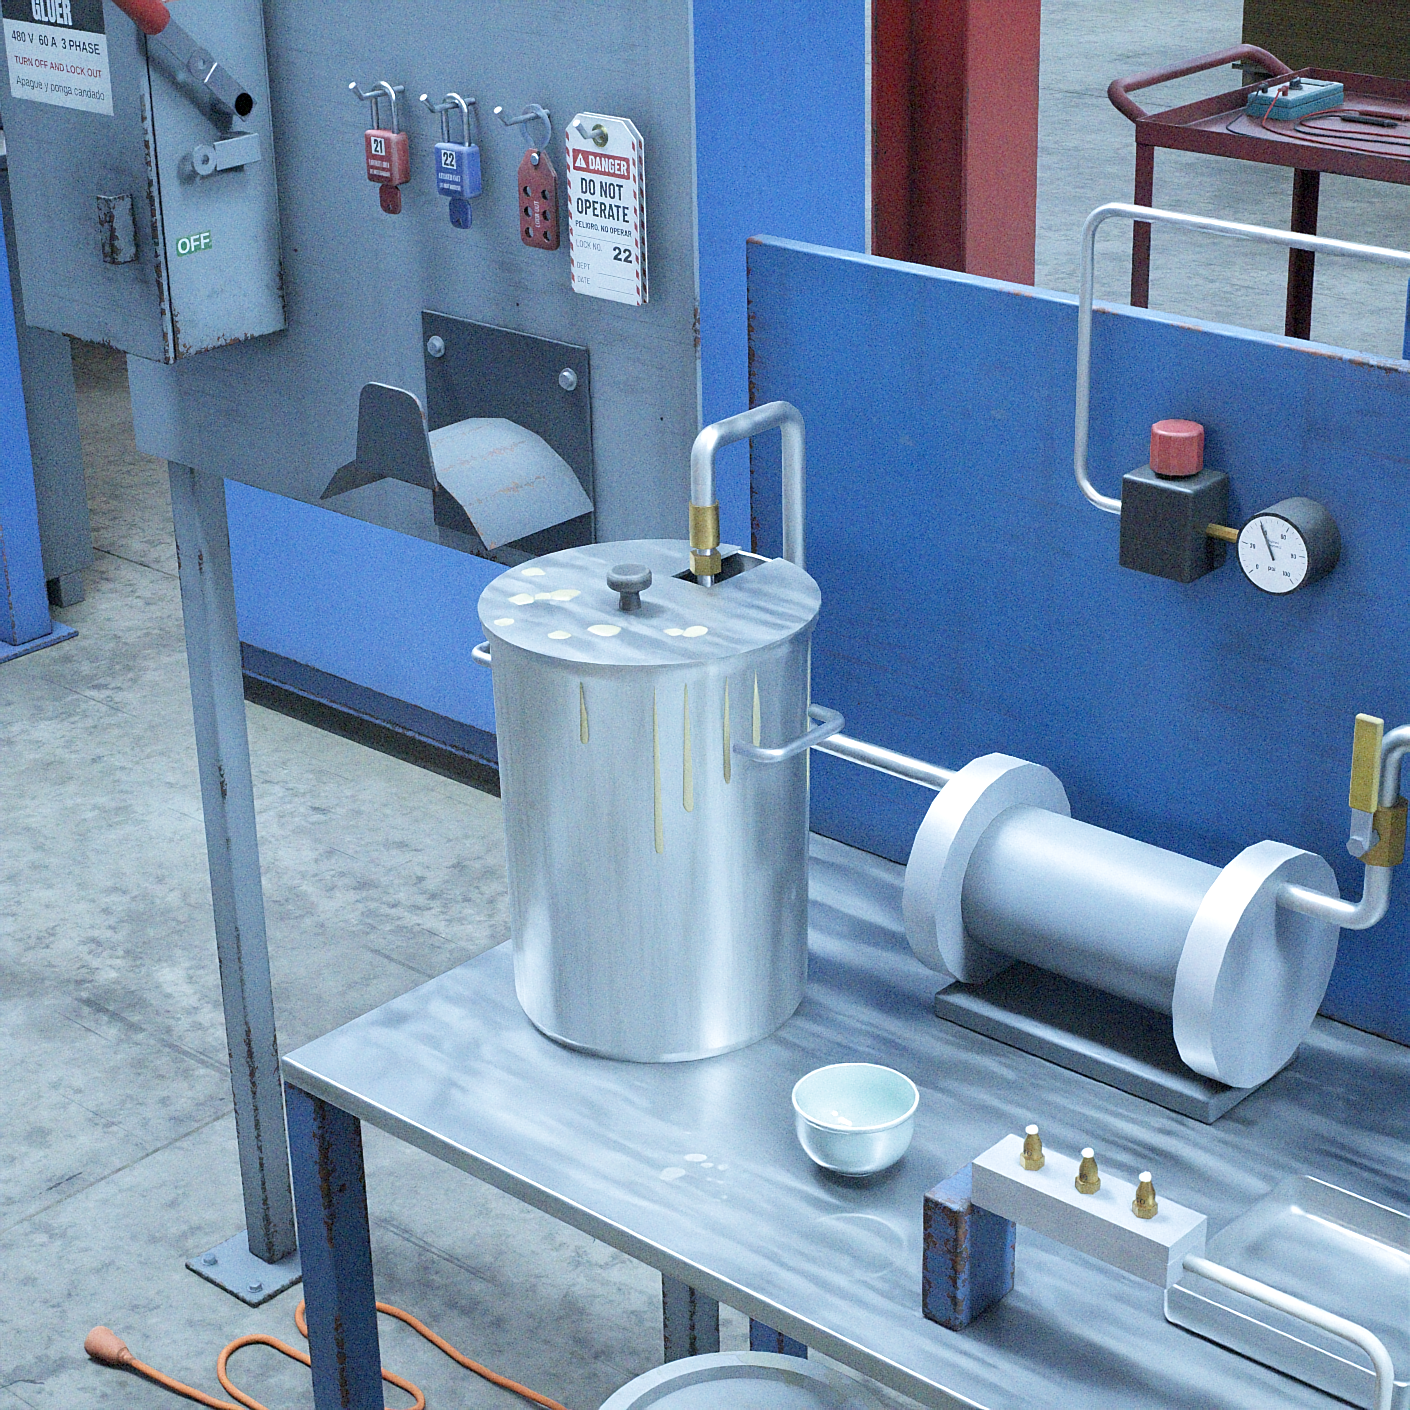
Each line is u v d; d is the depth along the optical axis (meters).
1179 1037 1.903
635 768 1.932
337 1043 2.070
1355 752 1.792
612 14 2.197
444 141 2.336
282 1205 3.137
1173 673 2.063
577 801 1.956
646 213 2.240
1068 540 2.091
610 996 2.012
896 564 2.213
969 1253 1.714
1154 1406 1.659
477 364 2.426
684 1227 1.842
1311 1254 1.791
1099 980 1.981
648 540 2.113
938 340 2.114
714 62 3.671
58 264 2.560
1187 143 4.601
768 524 2.294
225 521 2.823
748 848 1.981
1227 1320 1.697
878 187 5.996
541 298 2.352
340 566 4.283
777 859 2.007
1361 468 1.902
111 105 2.431
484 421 2.425
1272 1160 1.897
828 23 3.823
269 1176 3.109
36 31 2.471
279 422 2.645
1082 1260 1.797
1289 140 4.650
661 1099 1.988
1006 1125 1.946
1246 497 1.972
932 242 6.088
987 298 2.070
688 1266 1.807
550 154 2.292
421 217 2.421
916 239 6.115
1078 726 2.140
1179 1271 1.619
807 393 2.220
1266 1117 1.947
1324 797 2.007
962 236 5.873
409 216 2.431
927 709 2.240
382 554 4.205
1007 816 2.042
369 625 4.280
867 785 2.311
